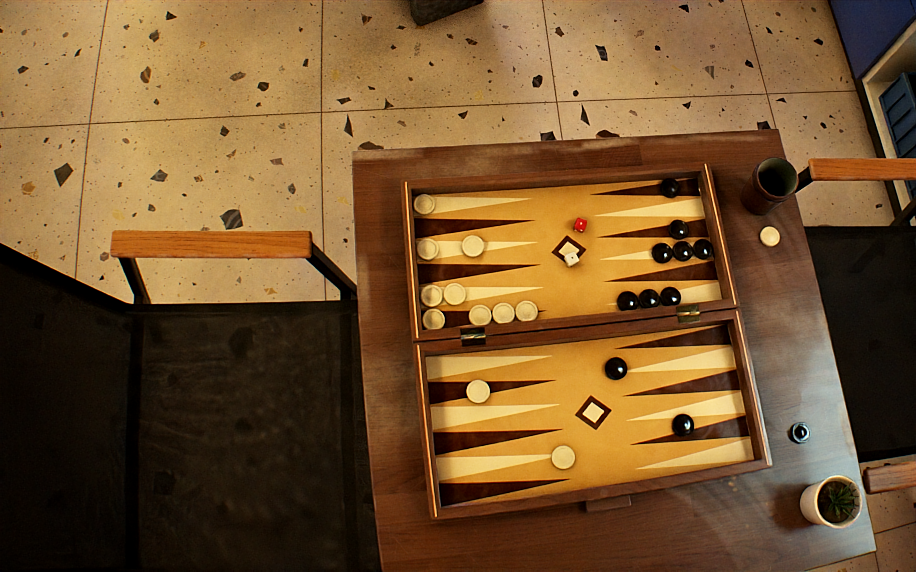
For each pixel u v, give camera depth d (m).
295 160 1.900
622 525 1.016
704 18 2.357
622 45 2.252
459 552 0.957
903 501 1.851
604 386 1.088
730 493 1.064
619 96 2.178
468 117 2.054
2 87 1.787
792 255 1.246
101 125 1.816
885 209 2.209
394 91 2.039
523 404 1.053
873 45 2.157
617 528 1.013
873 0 2.142
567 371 1.086
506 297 1.113
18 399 0.959
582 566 0.981
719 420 1.100
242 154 1.875
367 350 1.045
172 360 1.254
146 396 1.222
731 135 1.317
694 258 1.200
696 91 2.239
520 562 0.967
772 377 1.152
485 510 0.959
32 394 0.992
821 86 2.344
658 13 2.328
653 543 1.013
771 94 2.291
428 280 1.098
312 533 1.173
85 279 1.652
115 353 1.217
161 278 1.701
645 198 1.226
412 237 1.095
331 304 1.339
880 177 1.460
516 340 1.065
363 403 1.277
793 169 1.214
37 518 0.934
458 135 2.026
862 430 1.457
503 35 2.182
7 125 1.751
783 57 2.359
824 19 2.461
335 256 1.823
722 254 1.186
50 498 0.974
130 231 1.120
